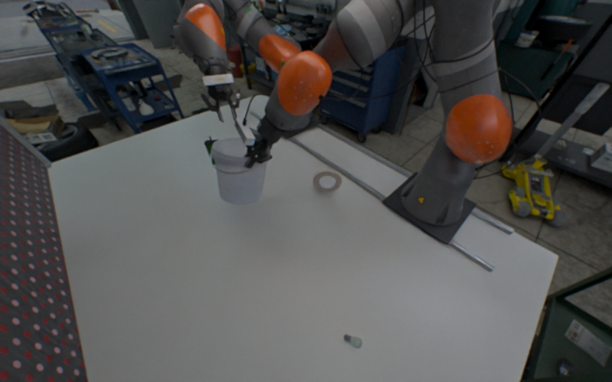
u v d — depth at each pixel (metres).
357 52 0.520
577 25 2.873
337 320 0.658
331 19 2.576
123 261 0.776
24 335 0.482
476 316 0.670
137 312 0.666
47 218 0.838
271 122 0.625
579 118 1.887
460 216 0.899
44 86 3.626
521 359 0.599
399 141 2.657
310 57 0.524
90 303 0.681
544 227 1.820
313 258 0.793
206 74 0.751
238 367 0.580
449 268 0.774
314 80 0.539
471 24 0.483
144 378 0.562
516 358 0.600
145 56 2.095
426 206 0.846
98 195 0.987
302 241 0.840
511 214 1.910
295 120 0.615
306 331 0.638
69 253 0.794
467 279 0.748
